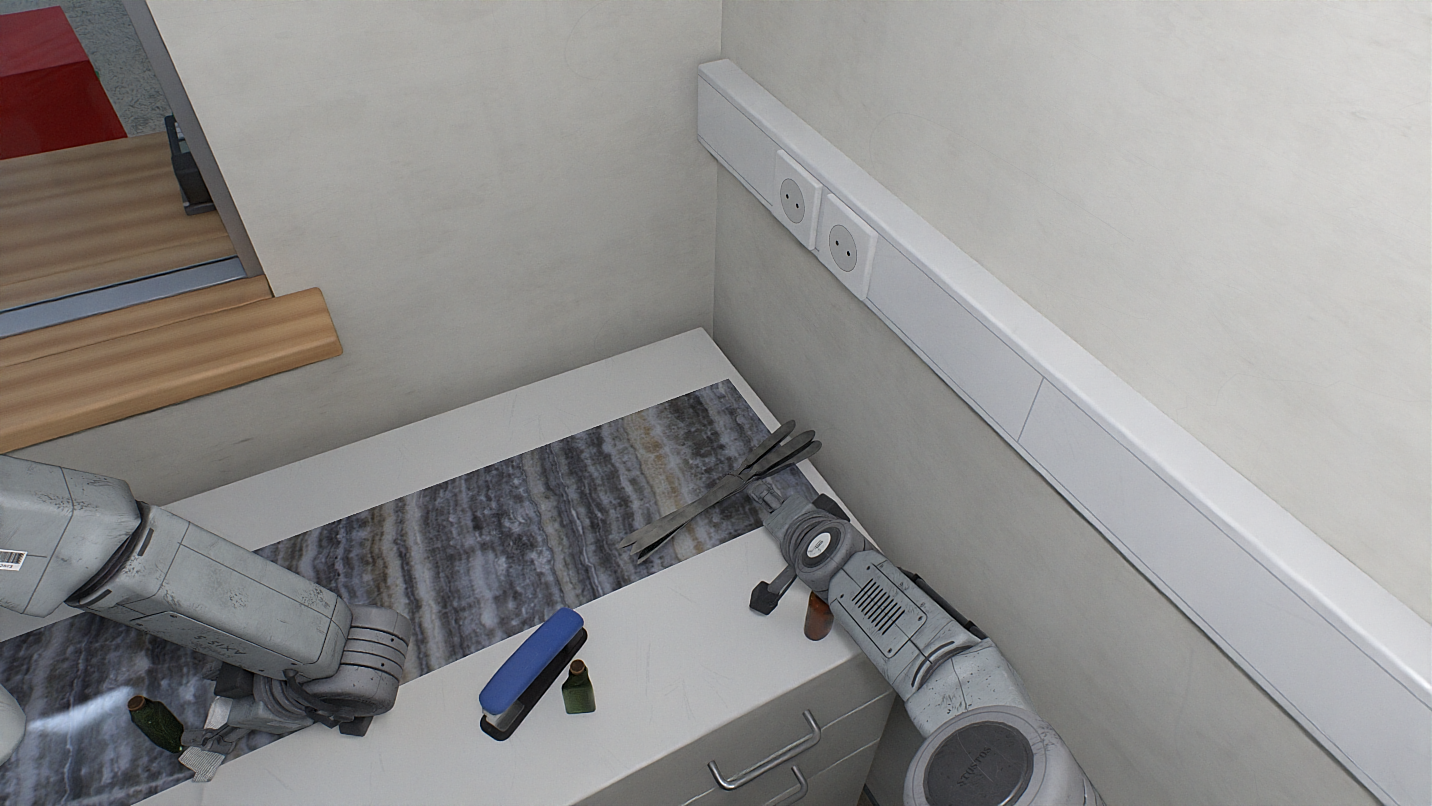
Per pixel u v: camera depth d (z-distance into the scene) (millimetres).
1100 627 839
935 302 825
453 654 982
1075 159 684
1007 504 903
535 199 1138
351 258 1067
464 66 984
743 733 1007
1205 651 733
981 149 771
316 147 964
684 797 1047
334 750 906
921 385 971
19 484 523
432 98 990
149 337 991
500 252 1164
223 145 918
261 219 985
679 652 990
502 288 1203
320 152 969
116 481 585
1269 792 724
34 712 930
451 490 1145
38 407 912
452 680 961
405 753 905
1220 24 554
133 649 981
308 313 1027
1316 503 601
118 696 943
